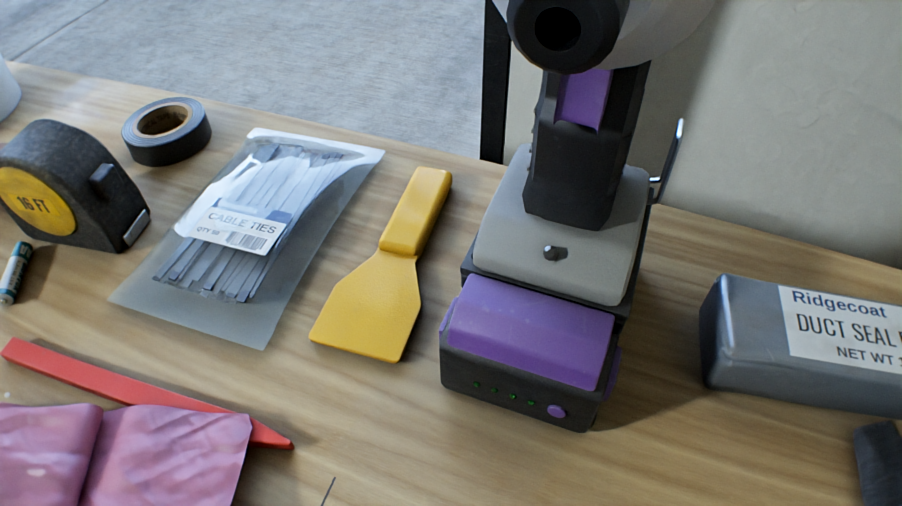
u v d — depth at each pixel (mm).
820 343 225
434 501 221
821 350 223
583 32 93
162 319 282
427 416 246
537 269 212
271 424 244
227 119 402
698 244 312
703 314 263
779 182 546
